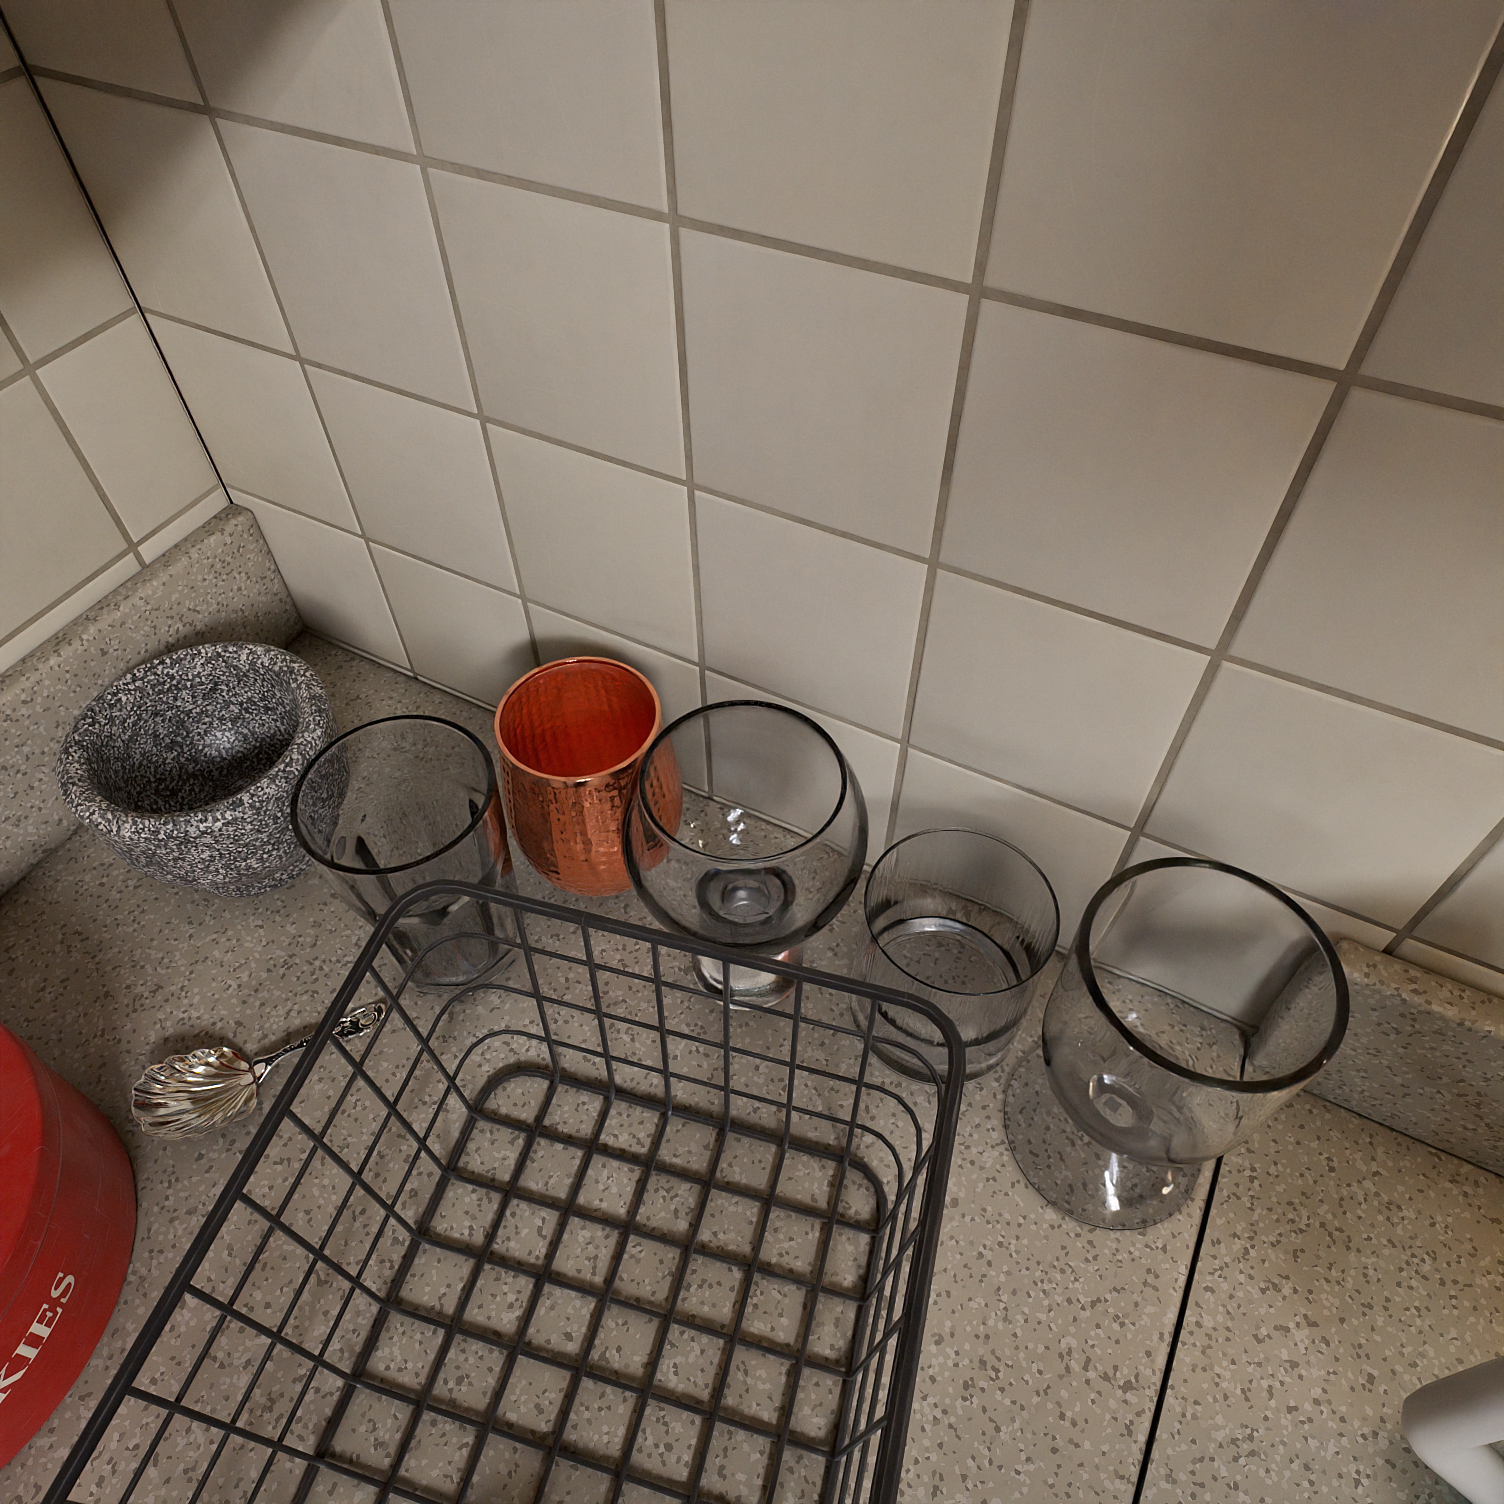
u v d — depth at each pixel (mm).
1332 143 260
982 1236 461
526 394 455
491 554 549
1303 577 343
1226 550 349
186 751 590
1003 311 329
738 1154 485
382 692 672
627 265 384
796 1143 483
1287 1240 459
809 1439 414
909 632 445
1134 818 458
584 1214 465
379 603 641
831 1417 419
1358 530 323
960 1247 459
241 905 573
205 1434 417
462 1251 456
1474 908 403
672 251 372
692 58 321
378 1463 411
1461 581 319
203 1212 471
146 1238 464
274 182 440
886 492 399
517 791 497
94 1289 431
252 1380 363
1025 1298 445
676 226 365
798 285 357
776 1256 457
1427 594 327
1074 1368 429
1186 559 358
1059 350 329
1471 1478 334
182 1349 437
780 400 393
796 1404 422
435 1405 423
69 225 503
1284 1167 479
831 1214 463
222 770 600
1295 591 347
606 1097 503
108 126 464
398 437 519
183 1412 327
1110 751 437
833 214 333
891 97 301
